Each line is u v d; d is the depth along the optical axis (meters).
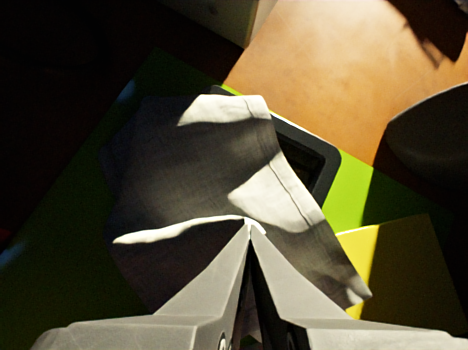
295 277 0.082
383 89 0.233
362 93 0.231
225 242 0.138
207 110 0.177
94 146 0.203
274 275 0.084
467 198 0.218
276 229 0.177
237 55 0.230
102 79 0.217
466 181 0.211
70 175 0.198
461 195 0.218
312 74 0.231
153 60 0.221
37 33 0.221
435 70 0.241
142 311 0.183
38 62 0.191
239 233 0.113
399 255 0.193
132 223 0.189
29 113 0.207
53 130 0.205
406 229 0.197
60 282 0.183
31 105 0.208
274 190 0.185
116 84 0.216
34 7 0.225
